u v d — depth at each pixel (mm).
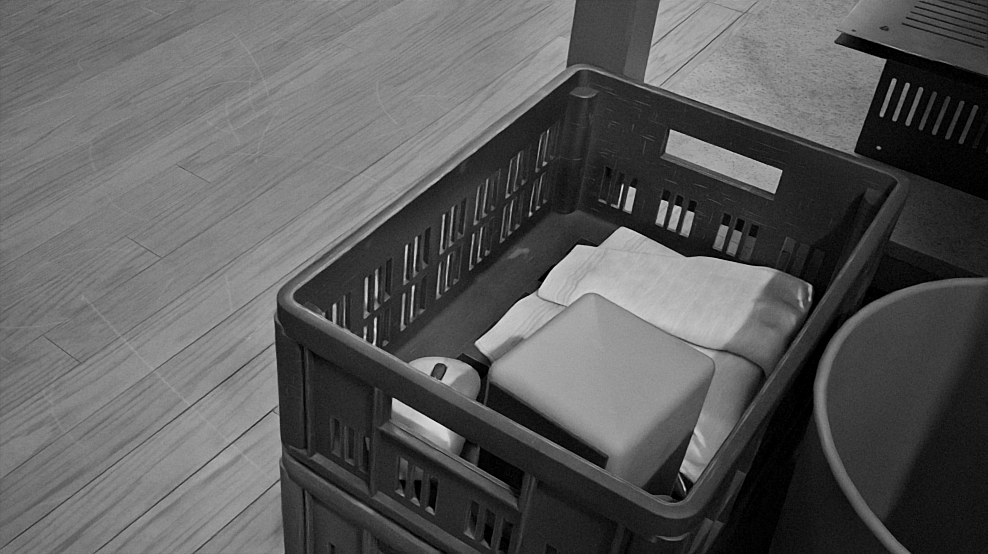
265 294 1085
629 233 883
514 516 589
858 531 509
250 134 1327
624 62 946
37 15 1594
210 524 852
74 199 1219
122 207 1206
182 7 1611
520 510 570
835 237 774
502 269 866
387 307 745
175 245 1151
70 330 1042
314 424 678
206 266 1122
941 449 707
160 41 1525
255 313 1062
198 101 1392
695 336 758
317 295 659
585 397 561
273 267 1120
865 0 971
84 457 910
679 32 1534
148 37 1535
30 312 1063
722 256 850
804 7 1206
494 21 1567
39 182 1246
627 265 848
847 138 986
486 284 851
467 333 805
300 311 622
